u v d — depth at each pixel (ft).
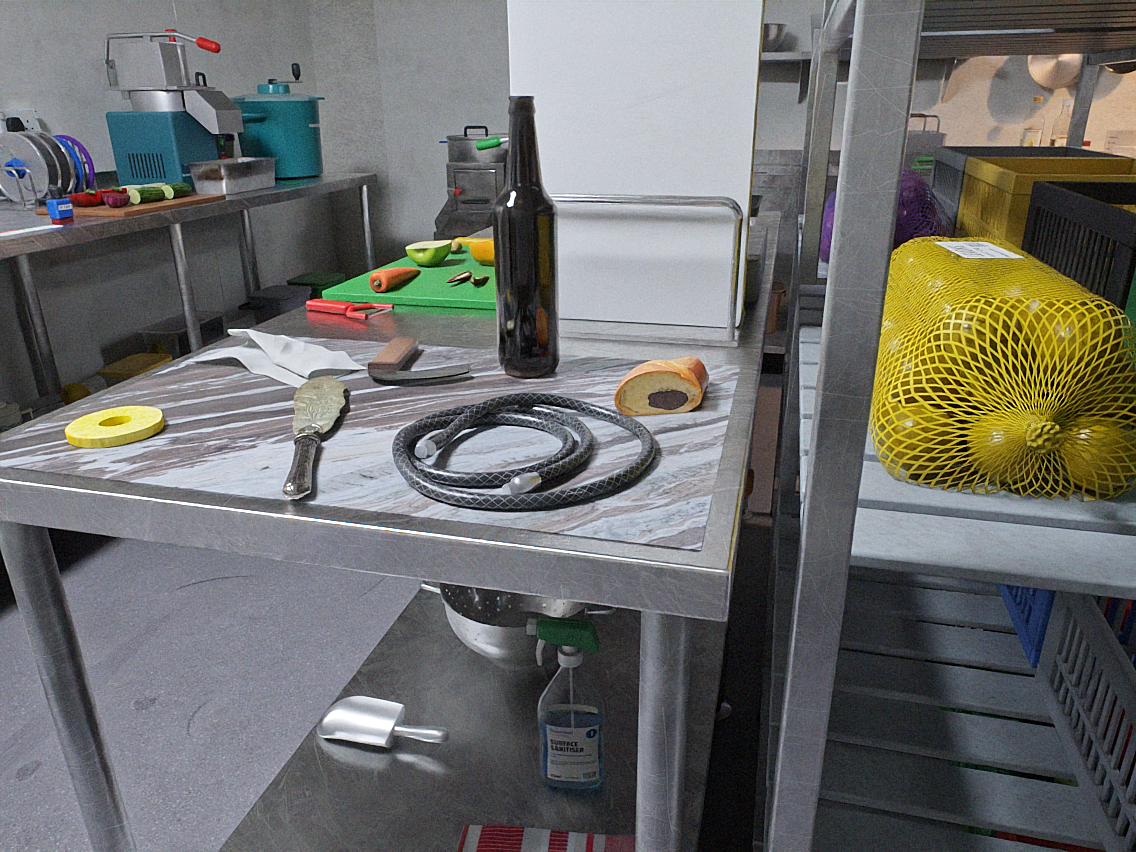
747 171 3.190
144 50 8.645
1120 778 2.444
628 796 3.758
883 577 3.969
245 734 5.379
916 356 2.094
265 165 9.434
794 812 1.901
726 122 3.146
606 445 2.341
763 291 4.197
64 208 6.857
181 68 8.923
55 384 9.030
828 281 1.498
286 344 3.186
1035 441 1.808
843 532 1.620
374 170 14.106
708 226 3.303
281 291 10.835
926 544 1.813
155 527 2.086
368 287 4.184
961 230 5.305
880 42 1.303
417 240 14.371
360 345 3.329
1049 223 3.563
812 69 6.580
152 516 2.075
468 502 1.971
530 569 1.839
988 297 2.108
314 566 7.319
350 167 14.197
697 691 4.419
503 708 4.310
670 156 3.243
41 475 2.198
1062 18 3.231
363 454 2.299
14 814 4.791
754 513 8.168
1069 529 1.872
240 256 12.260
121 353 10.185
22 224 6.852
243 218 11.986
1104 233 2.892
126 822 2.846
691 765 3.929
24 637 6.385
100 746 2.696
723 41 3.048
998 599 3.774
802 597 1.695
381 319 3.737
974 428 1.930
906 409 2.004
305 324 3.667
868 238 1.413
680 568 1.742
